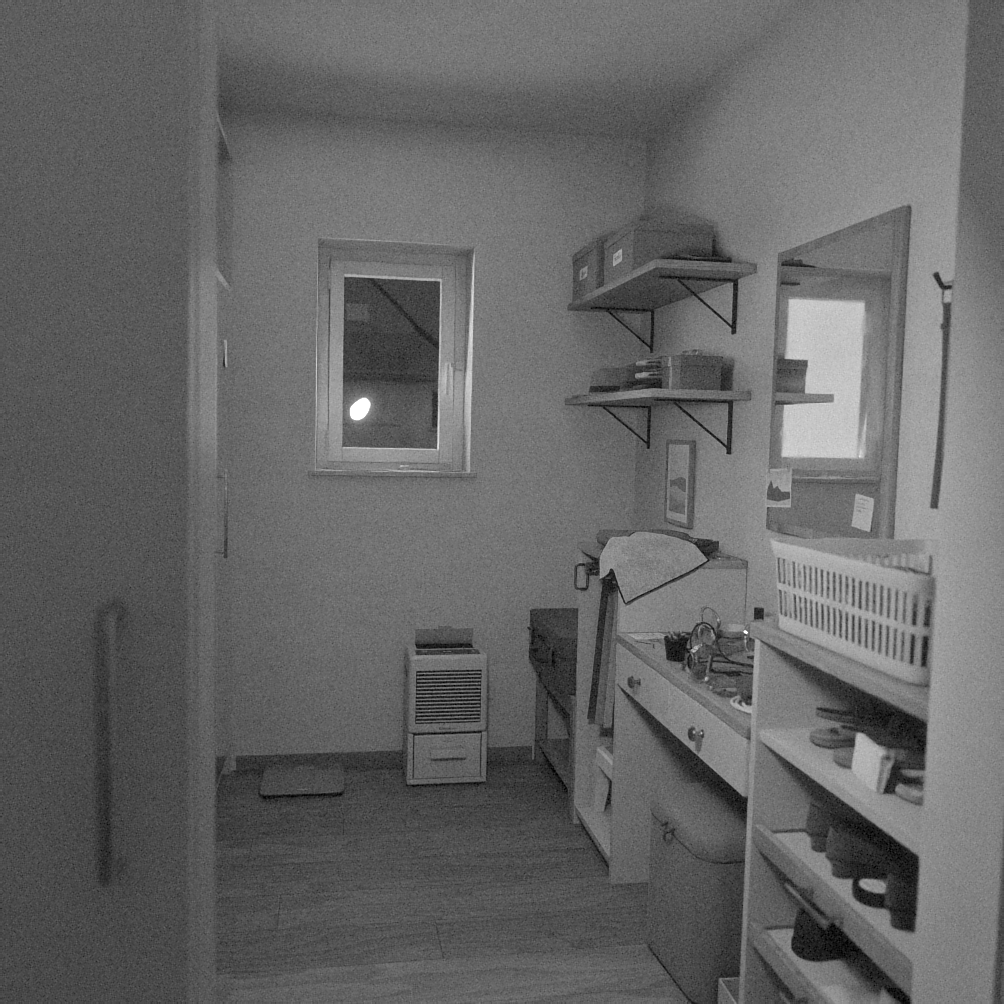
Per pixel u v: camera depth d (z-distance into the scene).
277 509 3.621
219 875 2.806
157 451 0.851
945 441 1.208
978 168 1.151
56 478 0.838
